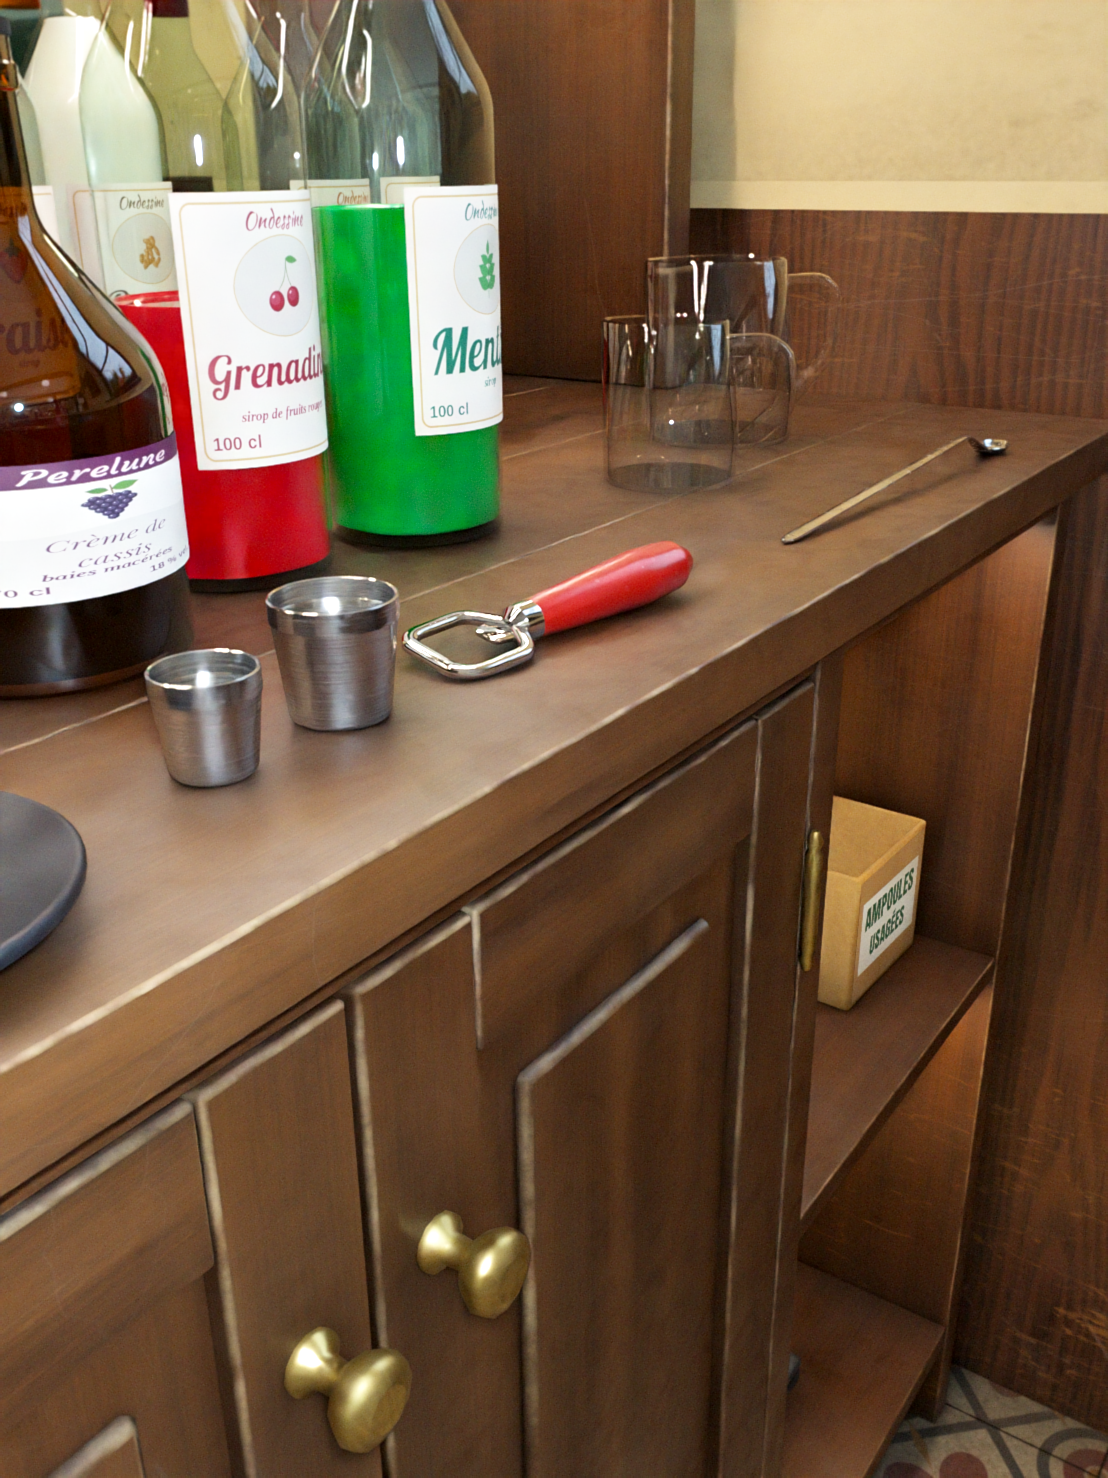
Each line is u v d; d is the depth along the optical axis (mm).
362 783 404
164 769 415
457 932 448
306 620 420
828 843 713
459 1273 461
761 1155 733
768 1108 726
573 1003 543
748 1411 811
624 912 543
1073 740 1073
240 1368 405
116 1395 377
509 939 476
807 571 606
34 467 436
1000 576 982
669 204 1030
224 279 531
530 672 490
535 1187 537
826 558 625
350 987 414
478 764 416
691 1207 675
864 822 1091
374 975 420
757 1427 832
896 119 997
